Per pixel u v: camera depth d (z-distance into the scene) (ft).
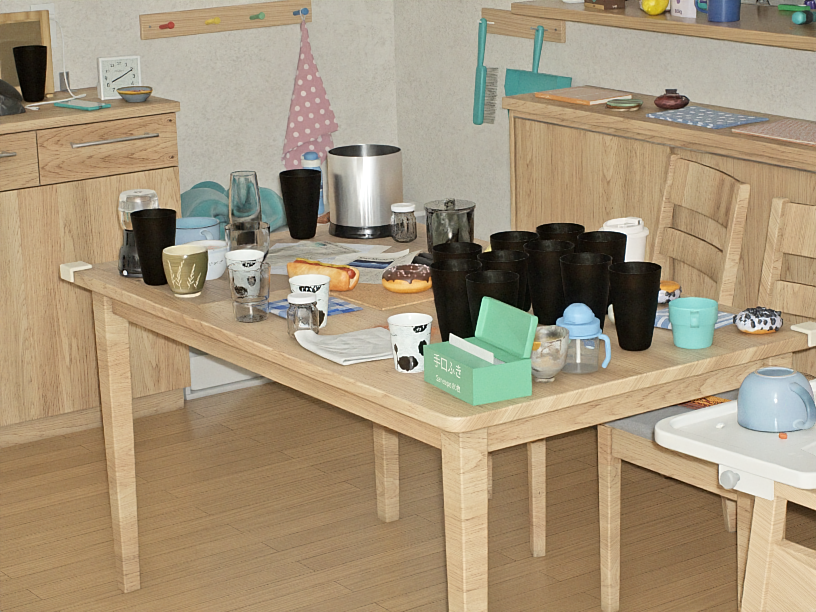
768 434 9.947
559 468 16.774
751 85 16.652
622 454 13.484
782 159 15.227
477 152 19.842
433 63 20.192
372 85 20.624
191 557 15.090
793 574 9.462
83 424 18.121
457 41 19.810
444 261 11.874
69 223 17.496
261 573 14.746
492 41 19.360
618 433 13.481
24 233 17.275
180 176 19.567
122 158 17.668
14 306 17.347
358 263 13.860
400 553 15.046
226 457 17.291
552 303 12.128
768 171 15.475
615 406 11.340
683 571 14.553
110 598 14.376
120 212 13.628
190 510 16.061
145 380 18.206
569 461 16.936
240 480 16.714
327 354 11.614
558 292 12.110
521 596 14.198
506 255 12.079
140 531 15.643
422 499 16.152
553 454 17.121
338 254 14.134
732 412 10.343
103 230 17.692
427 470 16.820
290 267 13.232
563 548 15.049
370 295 12.987
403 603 14.138
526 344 10.786
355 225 14.595
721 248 16.035
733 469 9.570
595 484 16.374
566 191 17.395
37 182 17.256
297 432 17.895
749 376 10.075
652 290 11.482
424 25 20.210
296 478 16.722
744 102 16.750
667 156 15.889
